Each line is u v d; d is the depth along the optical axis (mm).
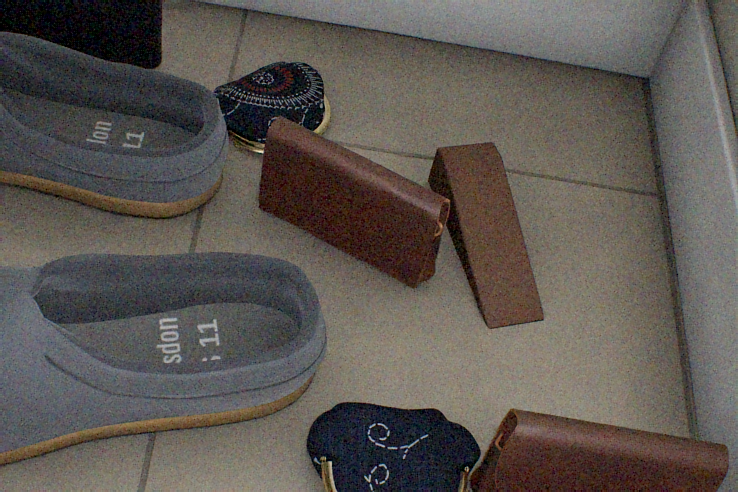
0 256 607
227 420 556
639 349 635
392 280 639
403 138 715
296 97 701
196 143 605
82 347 495
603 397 610
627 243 687
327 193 613
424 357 608
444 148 669
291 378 541
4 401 491
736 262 587
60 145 593
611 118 759
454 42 780
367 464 542
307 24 772
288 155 607
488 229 650
